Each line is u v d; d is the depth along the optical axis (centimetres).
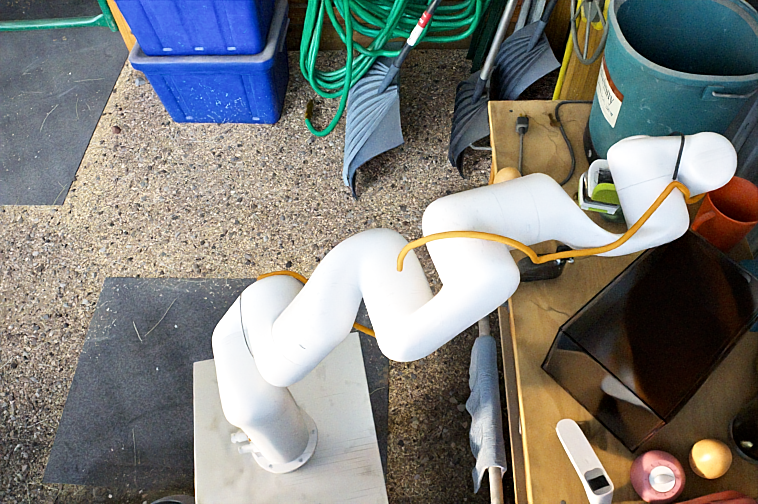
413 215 230.8
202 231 228.9
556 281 112.1
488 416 101.4
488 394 103.5
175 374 194.7
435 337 67.2
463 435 180.6
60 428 184.4
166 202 237.8
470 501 169.5
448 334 67.6
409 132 257.2
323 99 270.9
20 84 284.9
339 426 110.6
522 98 267.7
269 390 83.4
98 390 191.9
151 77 239.0
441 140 253.8
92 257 223.2
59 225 232.7
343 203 235.2
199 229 229.5
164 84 242.4
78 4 324.1
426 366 194.3
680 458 92.4
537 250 116.3
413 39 209.3
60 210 237.1
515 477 144.8
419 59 285.1
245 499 103.4
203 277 216.9
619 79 106.6
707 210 108.4
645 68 97.8
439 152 249.9
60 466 177.4
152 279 216.4
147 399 189.8
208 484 105.0
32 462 178.4
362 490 103.9
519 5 268.3
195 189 241.3
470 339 199.0
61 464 177.7
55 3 326.0
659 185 70.7
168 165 249.6
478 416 105.4
